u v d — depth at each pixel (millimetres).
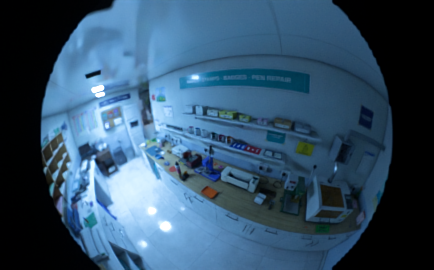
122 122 2648
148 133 3640
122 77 1036
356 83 293
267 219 731
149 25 262
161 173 1836
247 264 674
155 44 495
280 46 544
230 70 1054
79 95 626
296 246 578
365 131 325
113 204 1307
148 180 2209
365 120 306
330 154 682
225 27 404
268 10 197
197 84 1361
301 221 591
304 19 154
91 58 218
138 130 2971
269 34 413
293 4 99
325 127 695
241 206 911
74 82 257
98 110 1847
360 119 365
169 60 950
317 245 377
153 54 665
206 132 1448
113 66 549
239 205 924
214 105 1346
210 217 1274
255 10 220
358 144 425
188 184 1199
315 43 297
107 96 2011
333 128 636
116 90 1943
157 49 588
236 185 1139
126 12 99
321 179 716
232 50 799
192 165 1447
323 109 663
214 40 587
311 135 716
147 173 2430
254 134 1185
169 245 944
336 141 601
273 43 526
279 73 799
